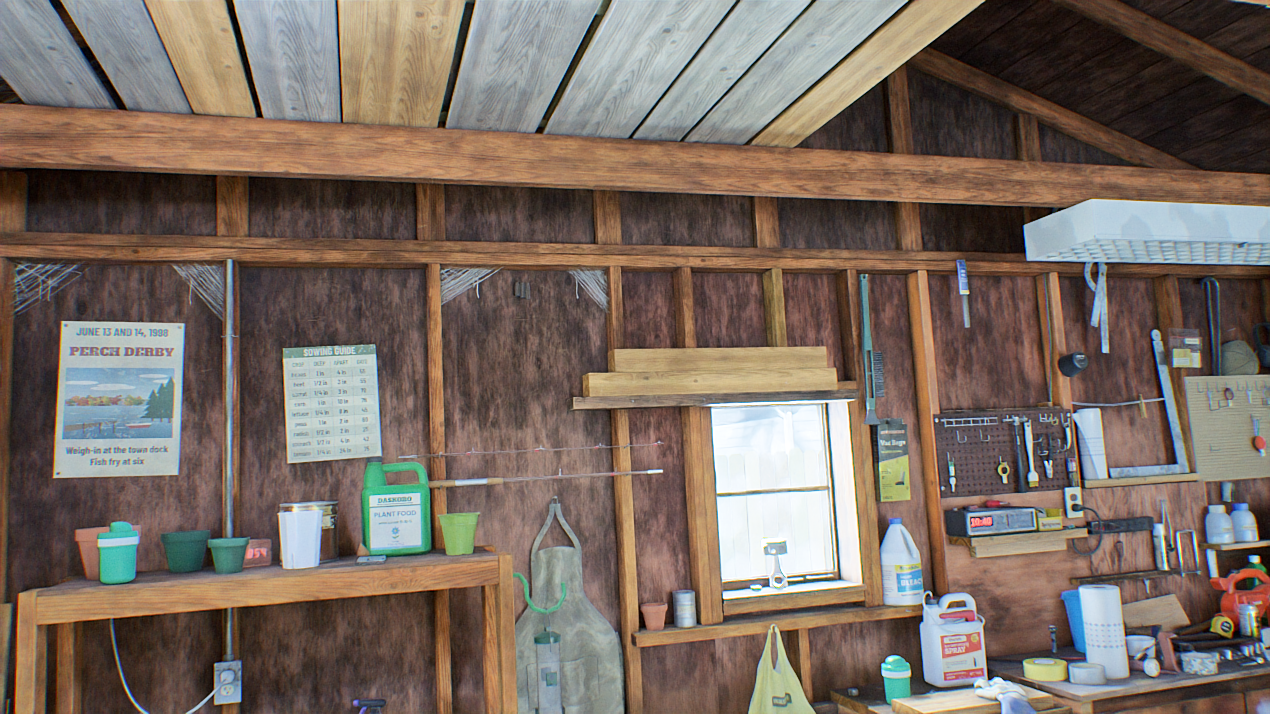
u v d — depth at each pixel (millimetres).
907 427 3506
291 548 2398
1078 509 3500
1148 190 3069
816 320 3453
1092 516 3579
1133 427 3815
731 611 3113
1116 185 3032
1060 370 3608
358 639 2846
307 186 2981
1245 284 4099
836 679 3286
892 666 2919
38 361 2695
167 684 2681
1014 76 3765
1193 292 4005
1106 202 2919
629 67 2100
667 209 3337
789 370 3195
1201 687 2936
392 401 2969
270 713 2748
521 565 3019
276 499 2831
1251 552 3859
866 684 3317
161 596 2233
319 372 2912
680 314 3239
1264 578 3624
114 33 1821
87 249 2691
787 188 2674
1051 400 3643
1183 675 2952
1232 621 3457
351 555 2735
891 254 3484
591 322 3198
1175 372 3843
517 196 3181
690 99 2302
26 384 2678
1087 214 2922
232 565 2363
